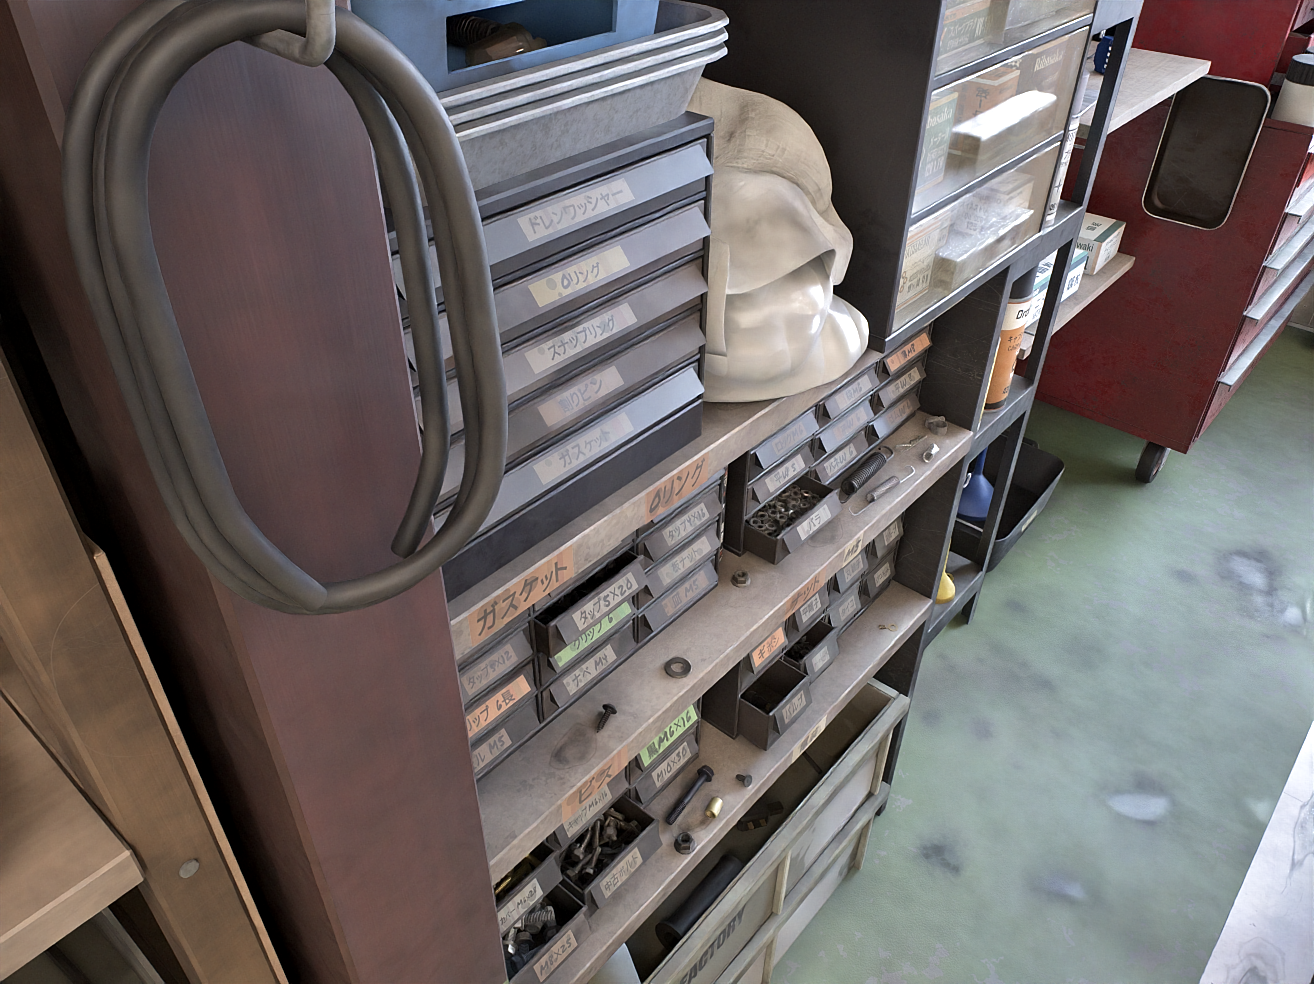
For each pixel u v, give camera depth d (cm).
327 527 35.6
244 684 36.3
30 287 31.4
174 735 39.7
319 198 30.1
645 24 47.5
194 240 27.7
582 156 46.6
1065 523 196.1
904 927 129.1
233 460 31.5
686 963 92.5
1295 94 155.9
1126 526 195.5
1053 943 127.5
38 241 28.8
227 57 26.3
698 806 93.6
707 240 55.4
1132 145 174.0
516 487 50.8
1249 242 168.8
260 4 22.1
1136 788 146.5
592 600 66.7
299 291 30.8
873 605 115.6
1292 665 166.3
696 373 60.2
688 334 57.0
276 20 22.4
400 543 35.0
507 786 67.2
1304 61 154.0
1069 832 140.5
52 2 22.9
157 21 23.0
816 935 128.1
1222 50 169.1
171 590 37.1
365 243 32.0
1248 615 175.8
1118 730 155.1
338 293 31.9
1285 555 188.9
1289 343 255.7
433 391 32.2
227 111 26.9
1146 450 201.4
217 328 29.3
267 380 31.2
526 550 54.2
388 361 34.6
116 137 22.4
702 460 62.3
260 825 46.2
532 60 43.2
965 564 167.8
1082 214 129.6
